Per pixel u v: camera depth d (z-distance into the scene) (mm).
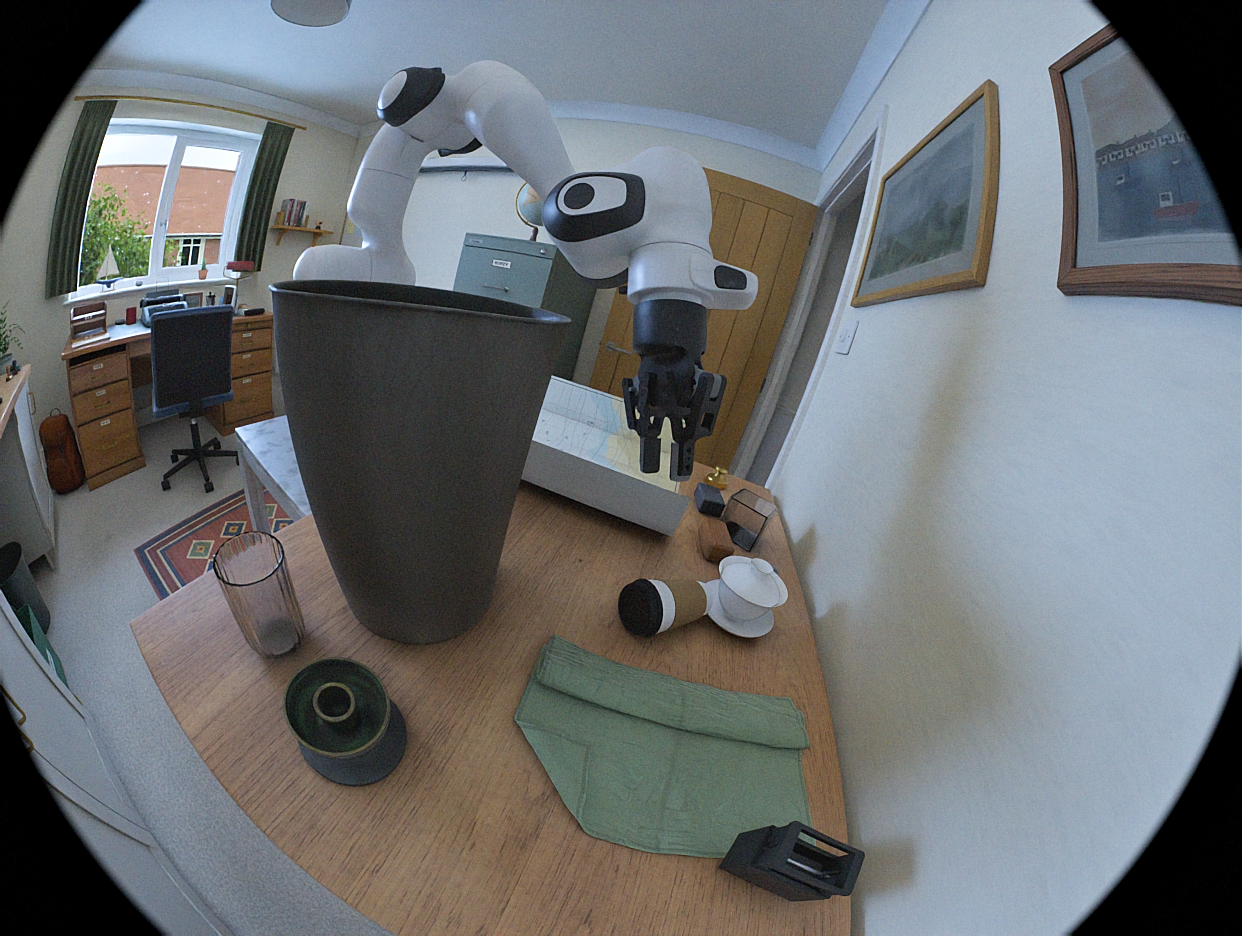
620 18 752
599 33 866
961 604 230
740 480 969
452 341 175
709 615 424
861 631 375
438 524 232
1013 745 101
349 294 249
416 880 107
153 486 882
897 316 518
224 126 787
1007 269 231
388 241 498
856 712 303
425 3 587
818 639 468
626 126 1575
